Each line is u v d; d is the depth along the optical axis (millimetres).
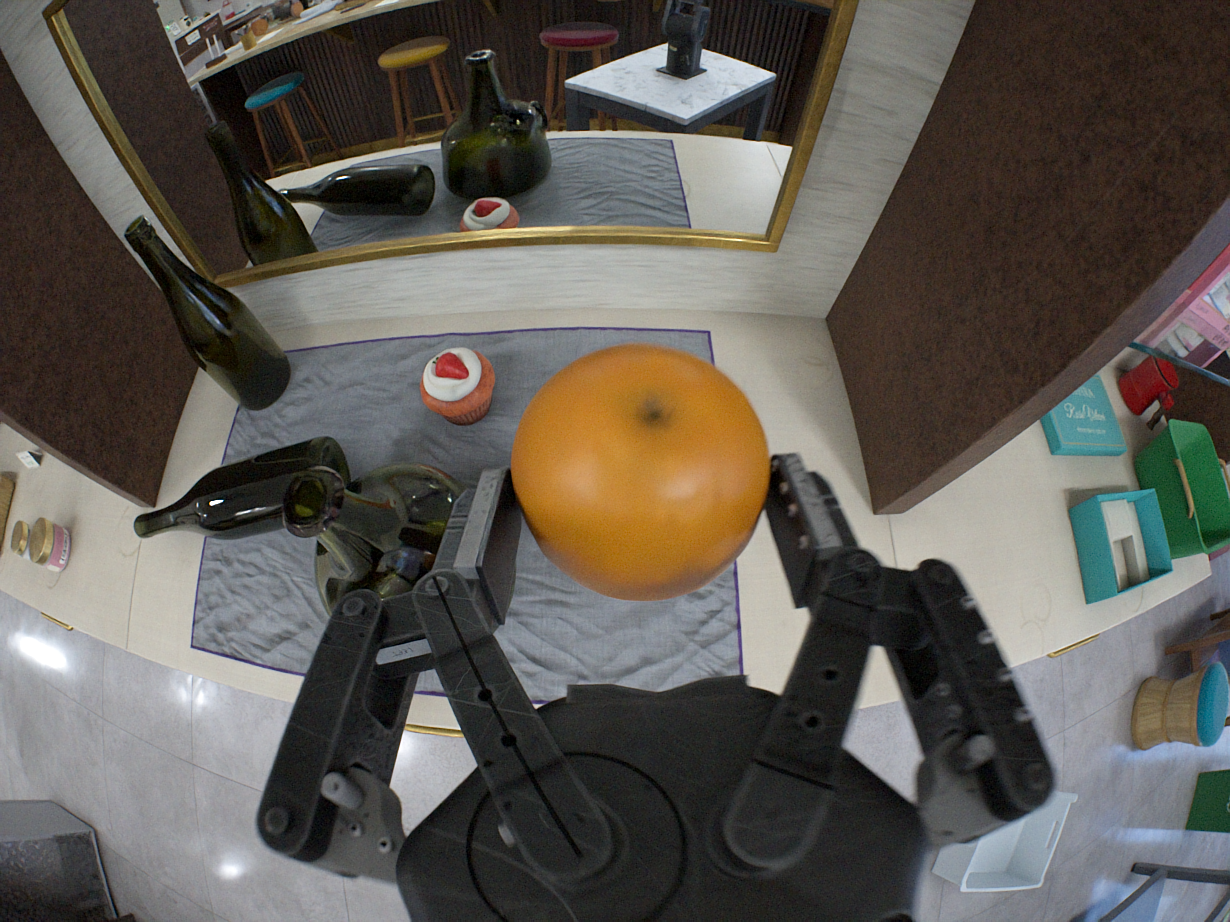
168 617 387
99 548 409
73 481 445
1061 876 766
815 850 50
